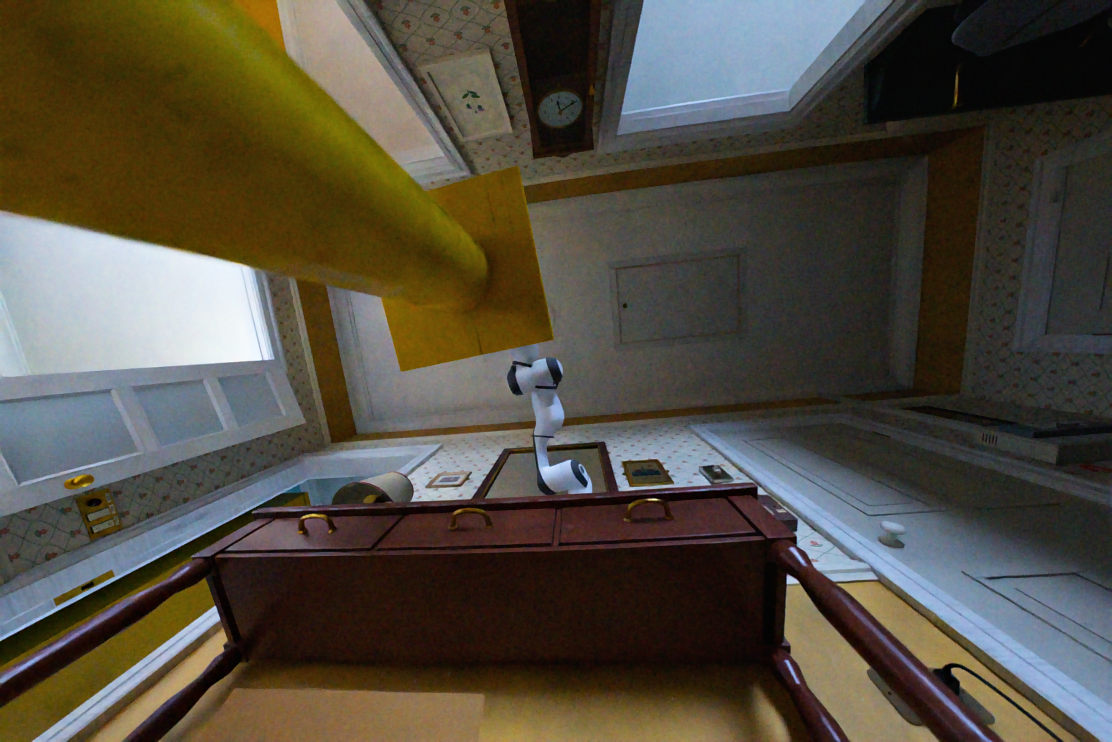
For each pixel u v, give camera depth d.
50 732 0.529
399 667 0.624
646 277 2.492
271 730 0.297
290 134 0.157
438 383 2.787
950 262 2.024
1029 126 1.594
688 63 2.206
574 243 2.492
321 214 0.192
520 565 0.542
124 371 1.284
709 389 2.604
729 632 0.533
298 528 0.651
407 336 0.589
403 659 0.603
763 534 0.504
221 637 0.731
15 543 1.030
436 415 2.827
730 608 0.524
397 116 2.428
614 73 1.212
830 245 2.338
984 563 0.717
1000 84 1.234
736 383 2.577
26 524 1.056
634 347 2.582
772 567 0.520
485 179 0.529
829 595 0.380
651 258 2.452
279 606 0.606
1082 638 0.526
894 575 0.684
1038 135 1.566
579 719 0.506
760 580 0.511
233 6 0.134
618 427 2.186
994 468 1.114
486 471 1.636
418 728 0.286
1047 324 1.613
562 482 1.002
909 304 2.292
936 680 0.277
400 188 0.261
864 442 1.477
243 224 0.161
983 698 0.466
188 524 1.455
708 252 2.409
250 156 0.143
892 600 0.651
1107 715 0.412
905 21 1.090
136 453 1.257
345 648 0.610
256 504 1.796
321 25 2.353
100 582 1.166
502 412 2.749
